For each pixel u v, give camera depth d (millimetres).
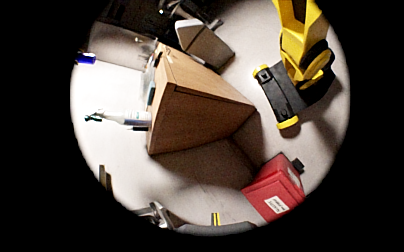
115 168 190
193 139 503
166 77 218
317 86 354
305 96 422
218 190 383
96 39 387
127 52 773
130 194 144
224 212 245
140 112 284
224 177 494
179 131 368
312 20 56
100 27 346
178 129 354
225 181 464
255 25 944
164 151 427
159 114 250
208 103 346
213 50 1000
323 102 377
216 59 1138
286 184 213
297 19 119
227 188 415
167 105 247
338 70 255
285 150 547
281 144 591
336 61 261
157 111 239
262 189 277
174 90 234
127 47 737
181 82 255
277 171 303
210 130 541
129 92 637
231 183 463
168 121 291
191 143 533
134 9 1623
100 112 160
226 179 483
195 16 2835
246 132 873
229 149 800
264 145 704
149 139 322
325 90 303
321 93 327
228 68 1200
